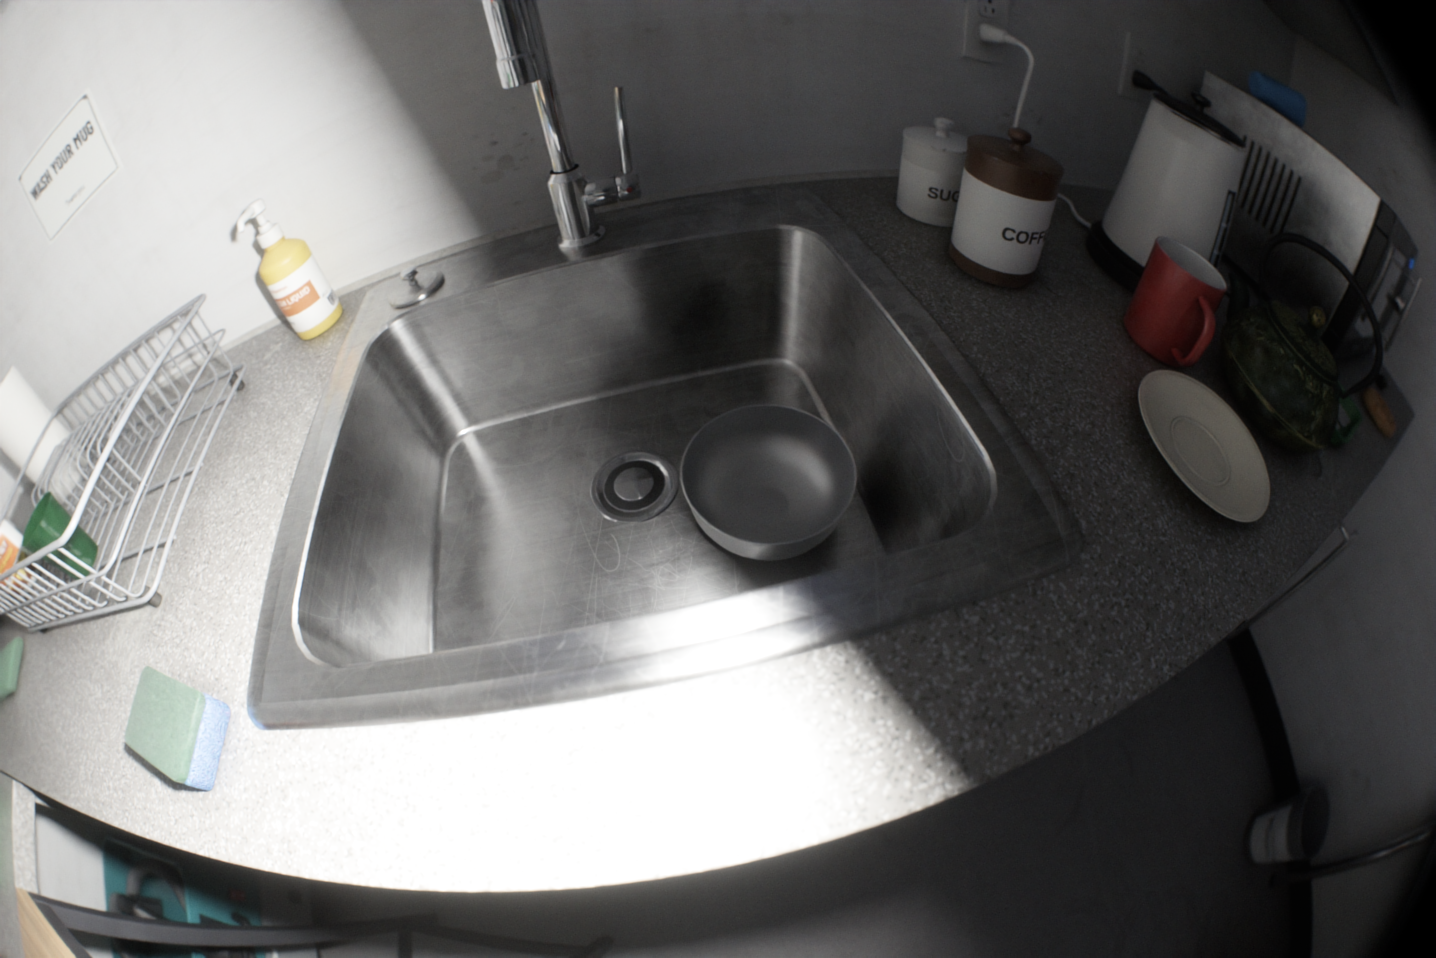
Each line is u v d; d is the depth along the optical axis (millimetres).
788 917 807
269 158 388
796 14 387
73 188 263
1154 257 286
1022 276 382
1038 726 200
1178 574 223
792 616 253
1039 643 223
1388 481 307
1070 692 205
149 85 239
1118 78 398
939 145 397
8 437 323
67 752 220
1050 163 305
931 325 365
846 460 452
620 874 193
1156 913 567
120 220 342
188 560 331
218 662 272
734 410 488
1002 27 373
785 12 385
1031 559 247
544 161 495
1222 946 399
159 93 255
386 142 427
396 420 491
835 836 191
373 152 431
